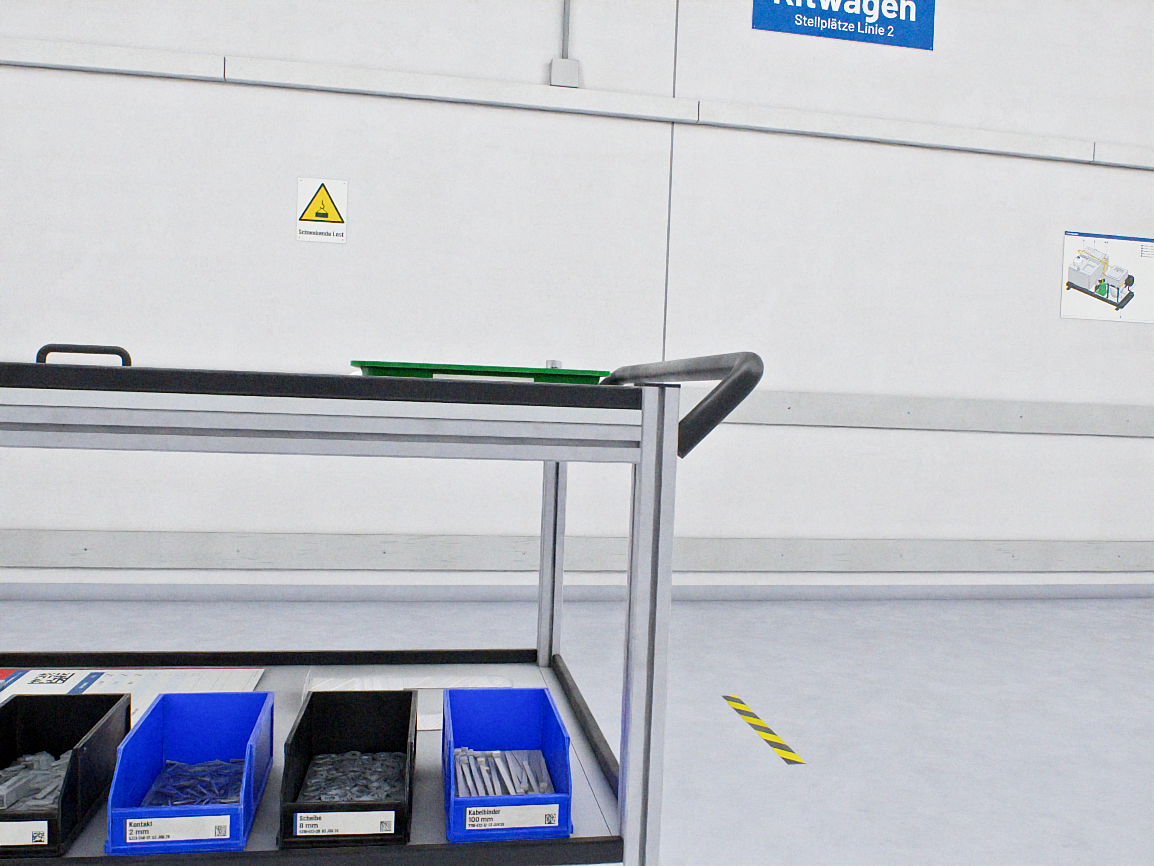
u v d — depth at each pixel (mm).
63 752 827
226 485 3746
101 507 3665
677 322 4046
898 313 4228
